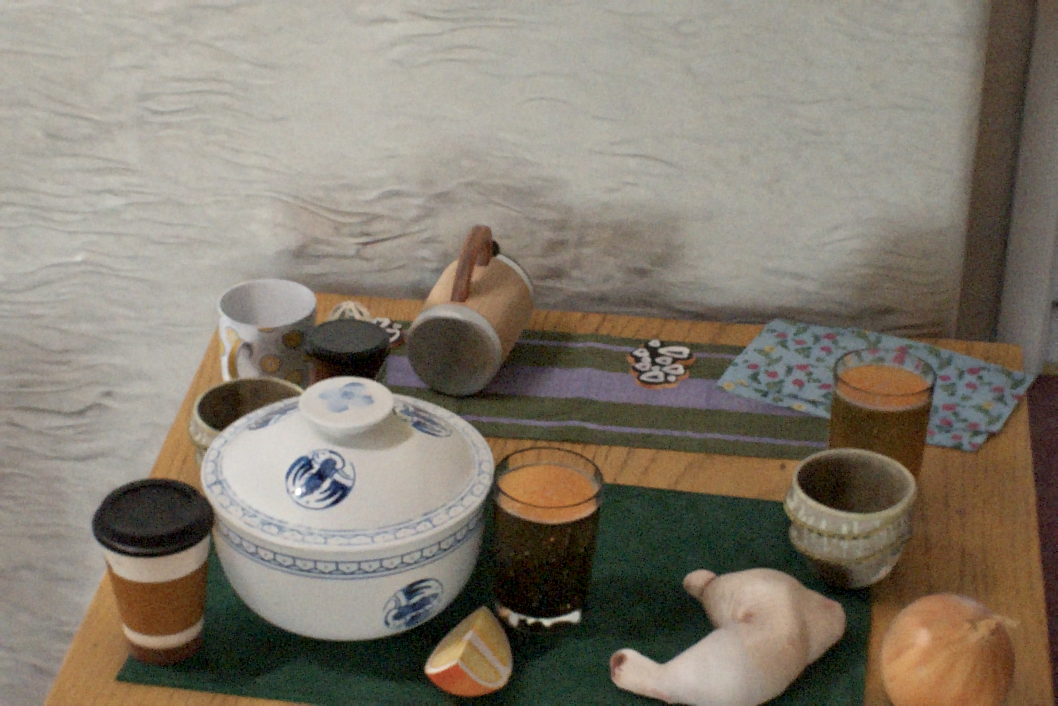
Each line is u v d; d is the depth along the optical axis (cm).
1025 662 183.7
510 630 185.5
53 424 243.6
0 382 241.8
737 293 228.0
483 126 222.6
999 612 188.9
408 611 179.8
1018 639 186.1
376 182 226.6
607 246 227.1
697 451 207.1
